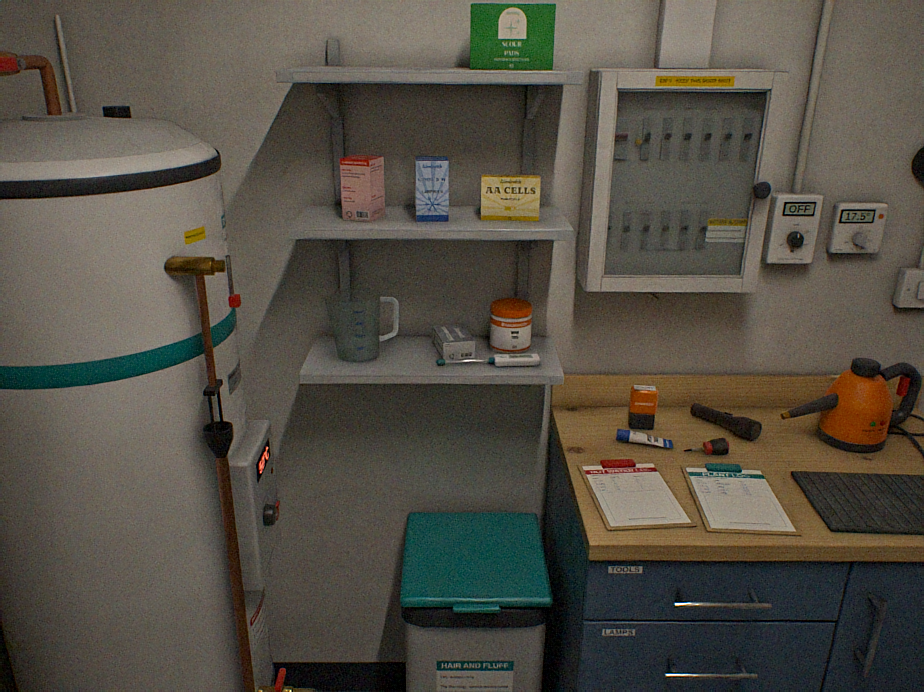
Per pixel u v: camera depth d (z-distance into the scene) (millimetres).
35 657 1441
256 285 1737
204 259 1254
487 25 1366
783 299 1757
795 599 1390
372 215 1496
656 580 1373
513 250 1710
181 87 1579
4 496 1303
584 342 1793
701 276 1604
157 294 1254
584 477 1527
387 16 1532
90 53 1555
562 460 1650
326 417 1861
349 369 1580
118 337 1231
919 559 1344
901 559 1344
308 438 1882
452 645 1673
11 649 1493
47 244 1142
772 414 1805
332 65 1552
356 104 1594
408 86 1581
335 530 1982
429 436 1882
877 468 1577
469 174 1648
